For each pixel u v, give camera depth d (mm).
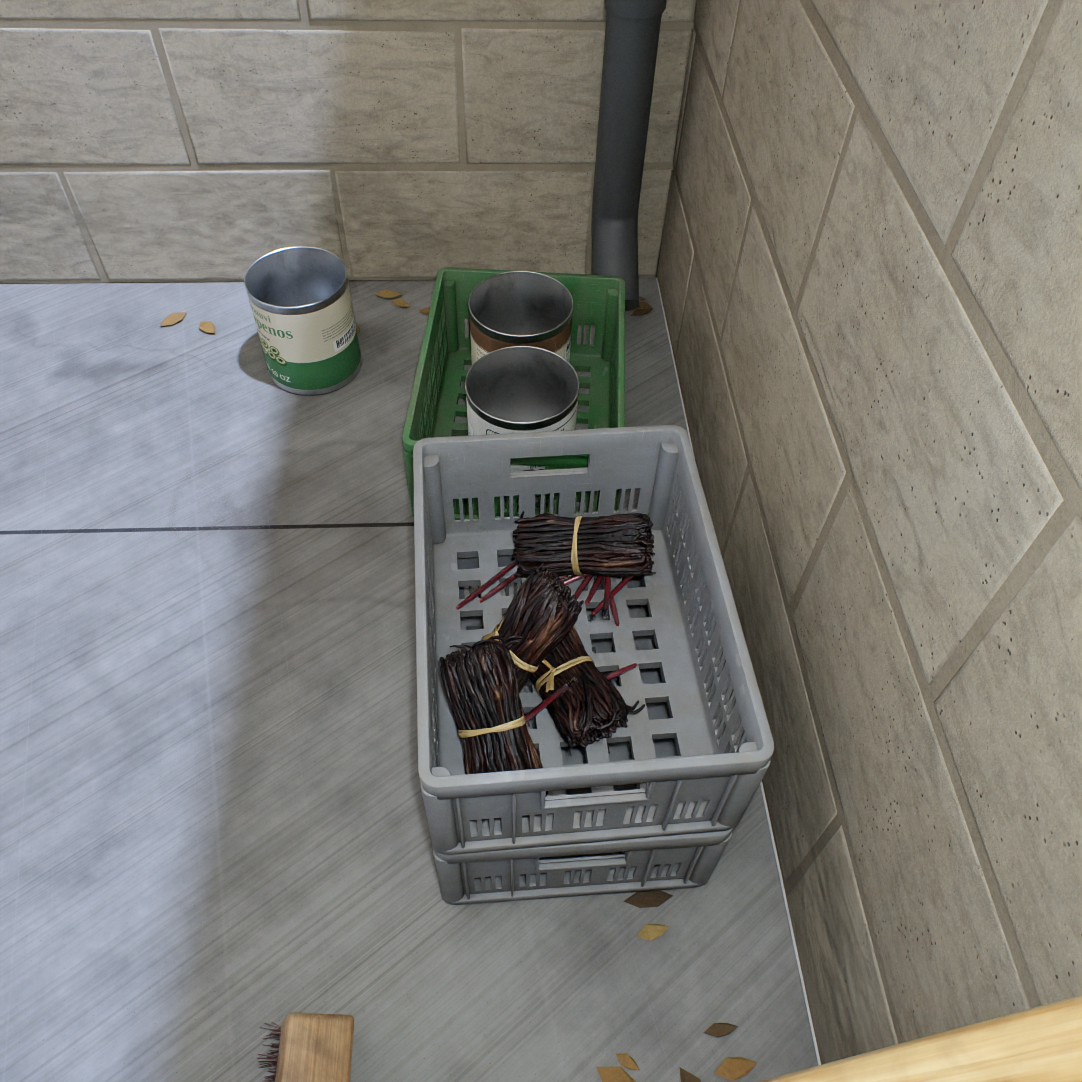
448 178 1554
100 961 967
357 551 1313
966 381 604
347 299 1439
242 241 1632
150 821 1062
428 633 855
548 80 1431
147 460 1416
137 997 946
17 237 1608
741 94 1124
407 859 1040
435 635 1005
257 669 1190
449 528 1092
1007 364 557
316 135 1485
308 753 1118
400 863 1037
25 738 1124
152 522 1339
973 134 589
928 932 676
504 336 1327
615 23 1292
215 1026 931
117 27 1346
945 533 637
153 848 1042
